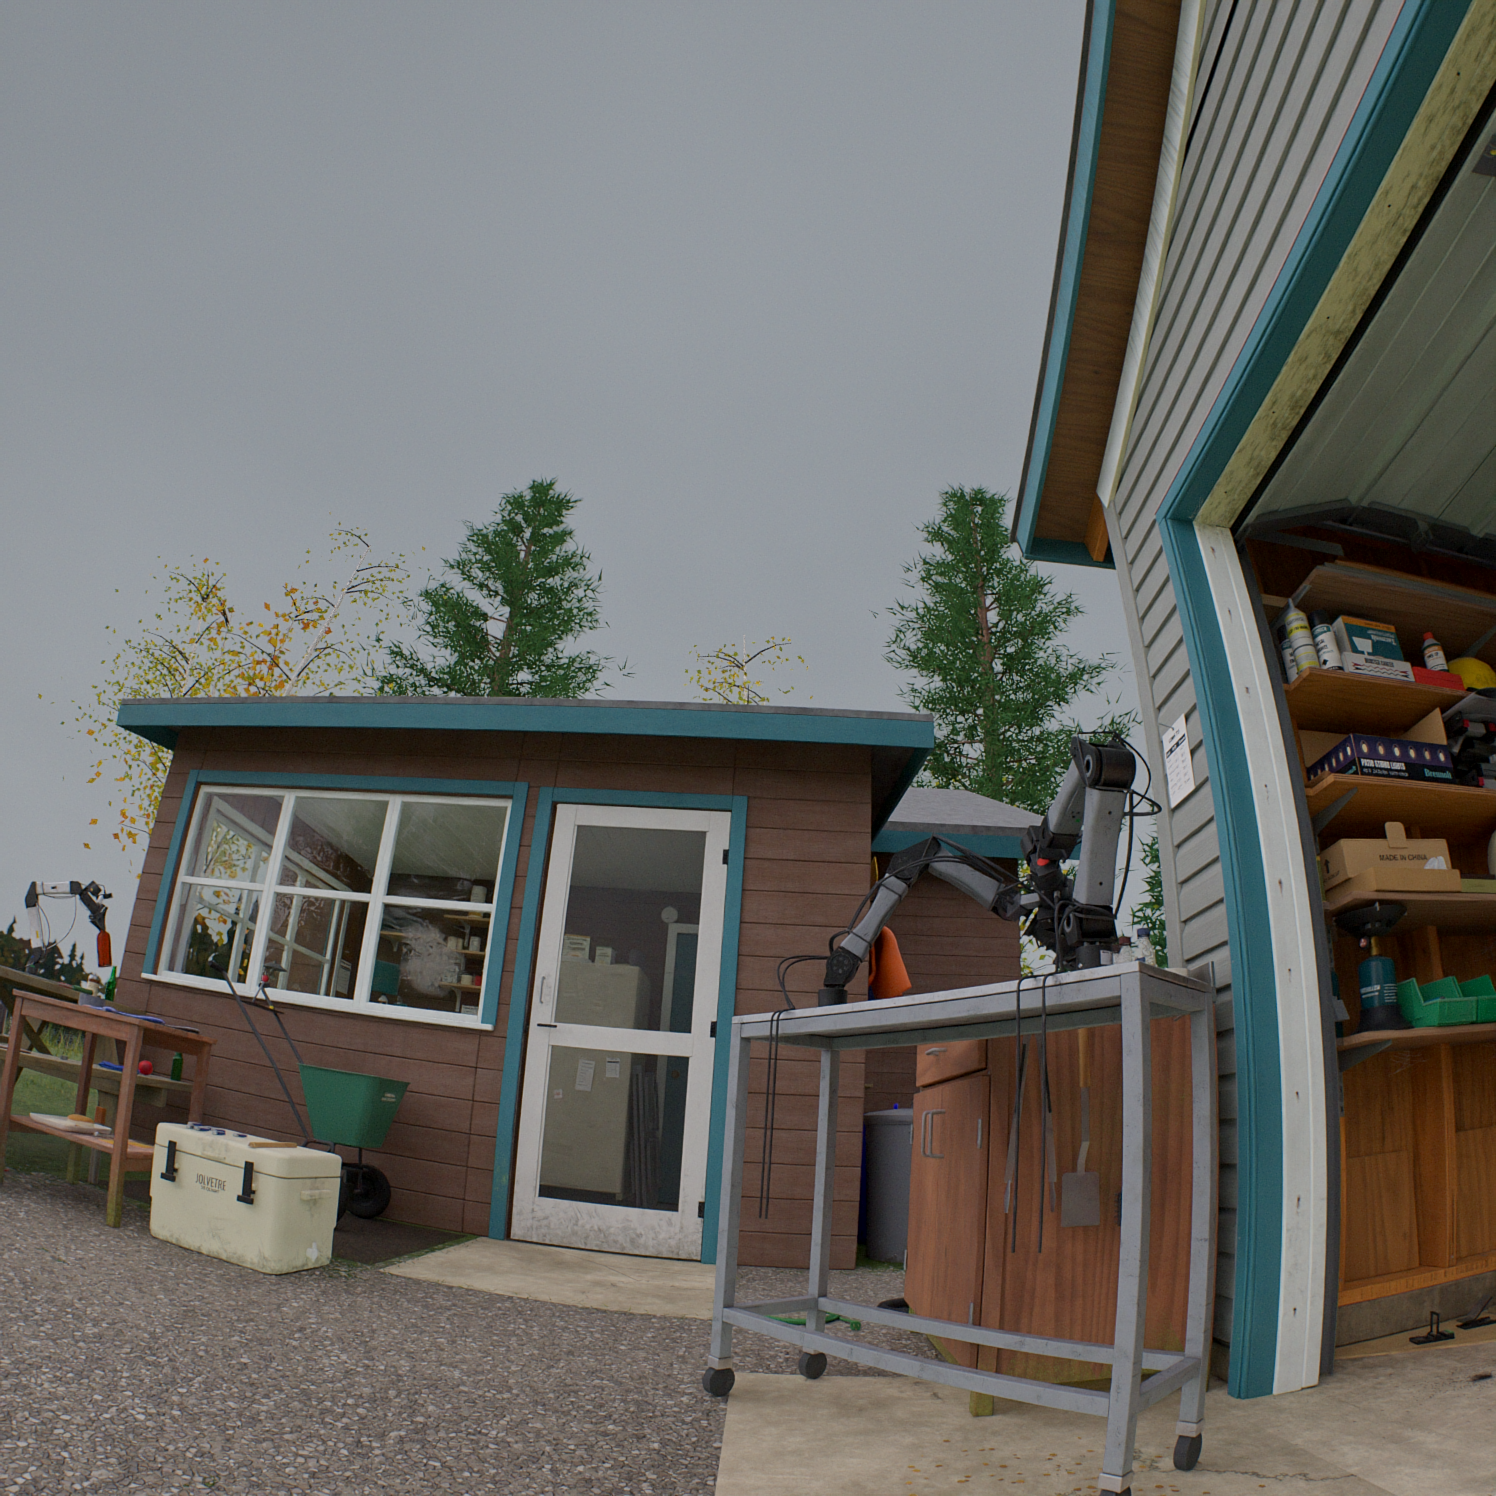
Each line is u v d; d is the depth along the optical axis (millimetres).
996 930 6372
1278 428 1632
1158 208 1831
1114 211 1987
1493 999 1490
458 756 4128
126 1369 1012
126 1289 1421
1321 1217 1380
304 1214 2089
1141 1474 1008
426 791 4051
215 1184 1997
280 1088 3541
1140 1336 939
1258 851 1687
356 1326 1645
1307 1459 929
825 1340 1346
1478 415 1609
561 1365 1632
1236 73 1299
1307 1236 1371
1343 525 2079
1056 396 2343
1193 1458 996
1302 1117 1463
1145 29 1556
